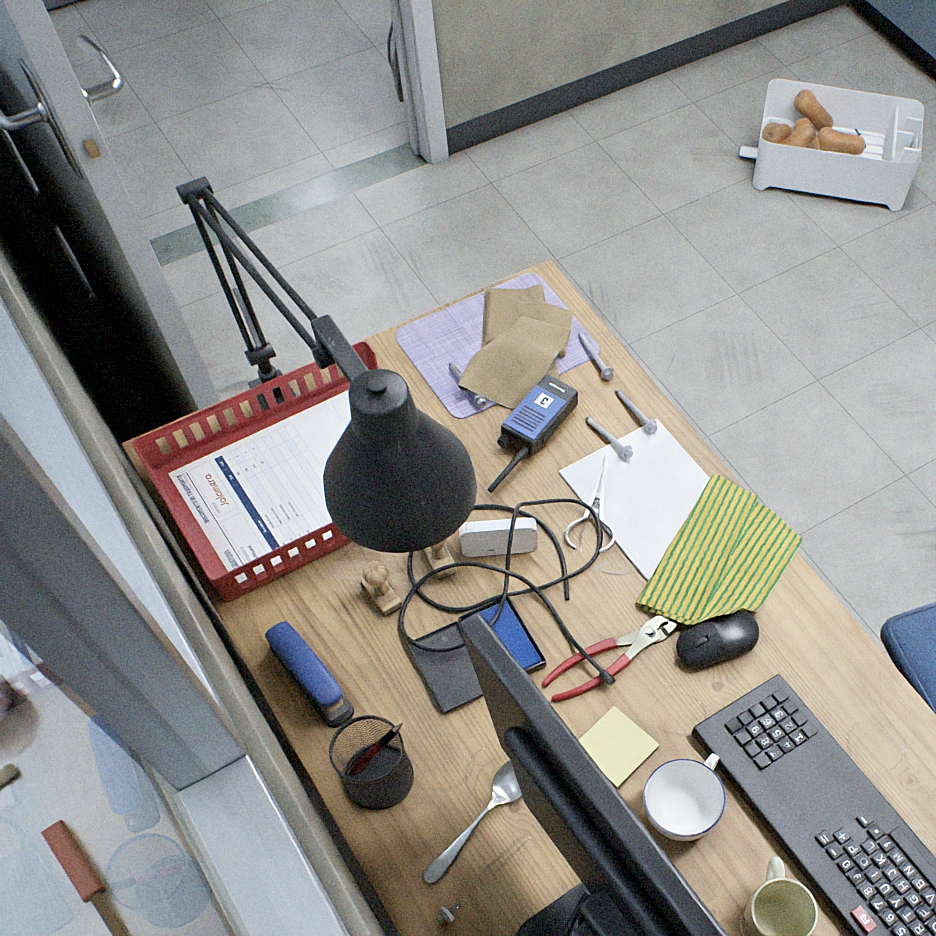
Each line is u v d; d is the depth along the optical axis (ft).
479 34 8.398
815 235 8.951
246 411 4.844
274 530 4.549
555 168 9.162
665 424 4.927
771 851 4.041
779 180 9.041
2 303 3.618
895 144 8.811
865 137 9.377
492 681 2.925
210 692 3.001
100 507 3.256
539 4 8.489
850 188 8.991
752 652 4.417
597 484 4.719
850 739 4.263
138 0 9.913
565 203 8.976
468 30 8.315
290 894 2.760
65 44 9.584
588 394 4.984
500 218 8.860
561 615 4.451
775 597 4.541
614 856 2.789
